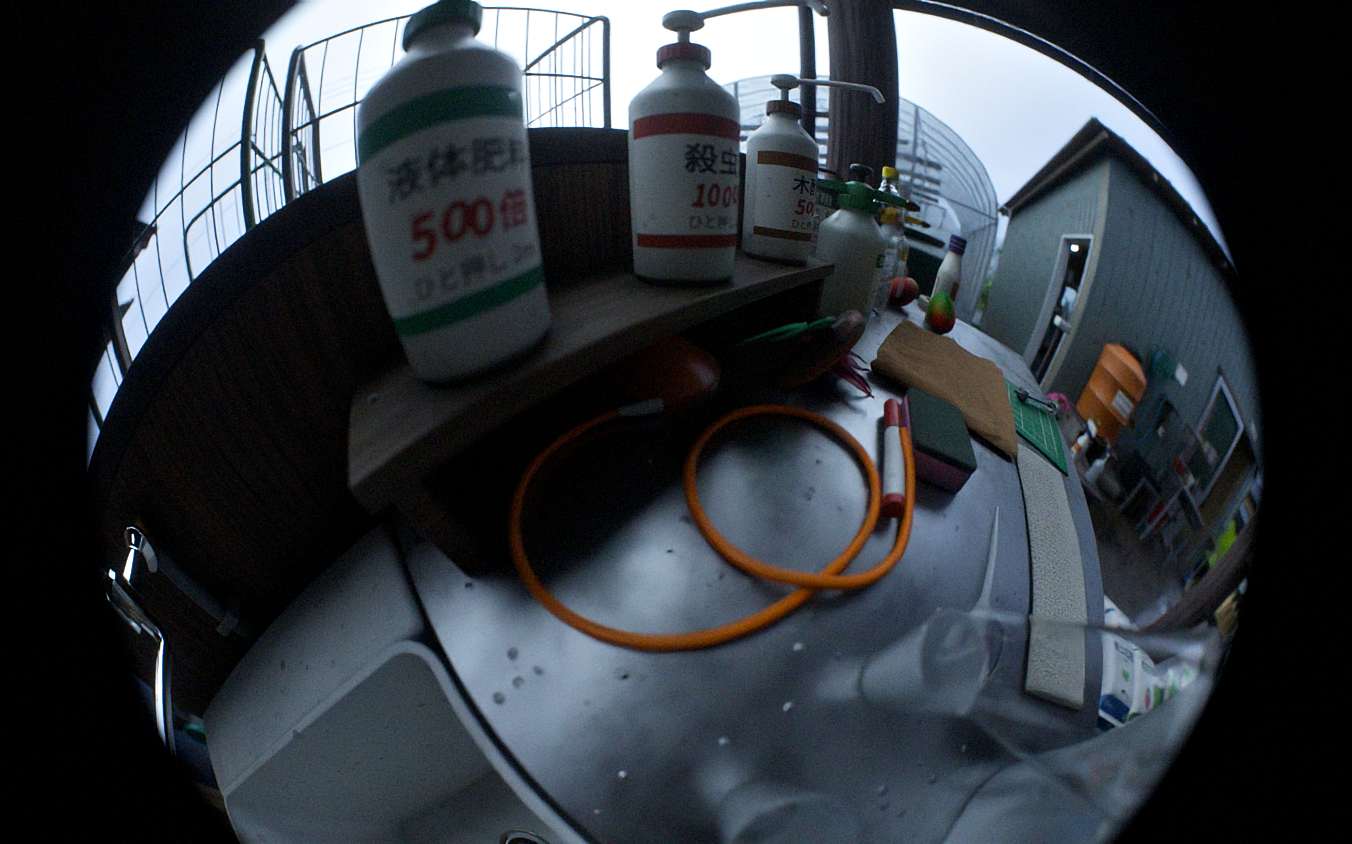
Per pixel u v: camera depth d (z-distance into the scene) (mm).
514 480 214
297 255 71
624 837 65
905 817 51
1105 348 765
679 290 207
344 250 101
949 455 185
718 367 307
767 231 281
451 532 136
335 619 114
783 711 111
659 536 184
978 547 160
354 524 185
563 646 135
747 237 304
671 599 156
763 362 332
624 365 287
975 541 164
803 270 288
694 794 83
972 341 485
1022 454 220
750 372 316
